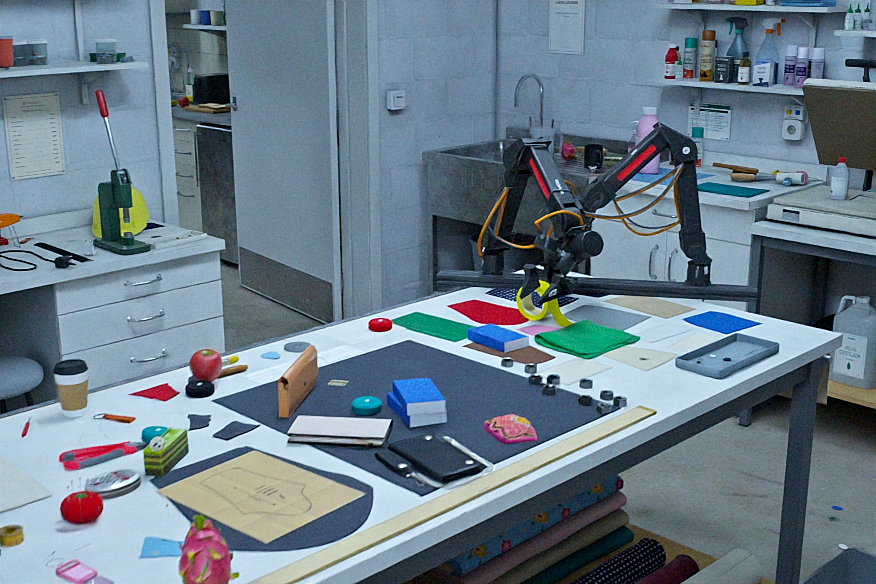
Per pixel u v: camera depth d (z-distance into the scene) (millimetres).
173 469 2010
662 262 4657
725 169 4972
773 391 2644
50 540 1761
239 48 6036
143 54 4434
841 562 2842
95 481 1917
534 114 5749
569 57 5521
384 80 5342
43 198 4259
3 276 3659
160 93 4506
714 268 4486
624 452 2241
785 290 4621
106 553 1722
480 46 5755
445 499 1878
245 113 6104
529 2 5628
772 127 4829
